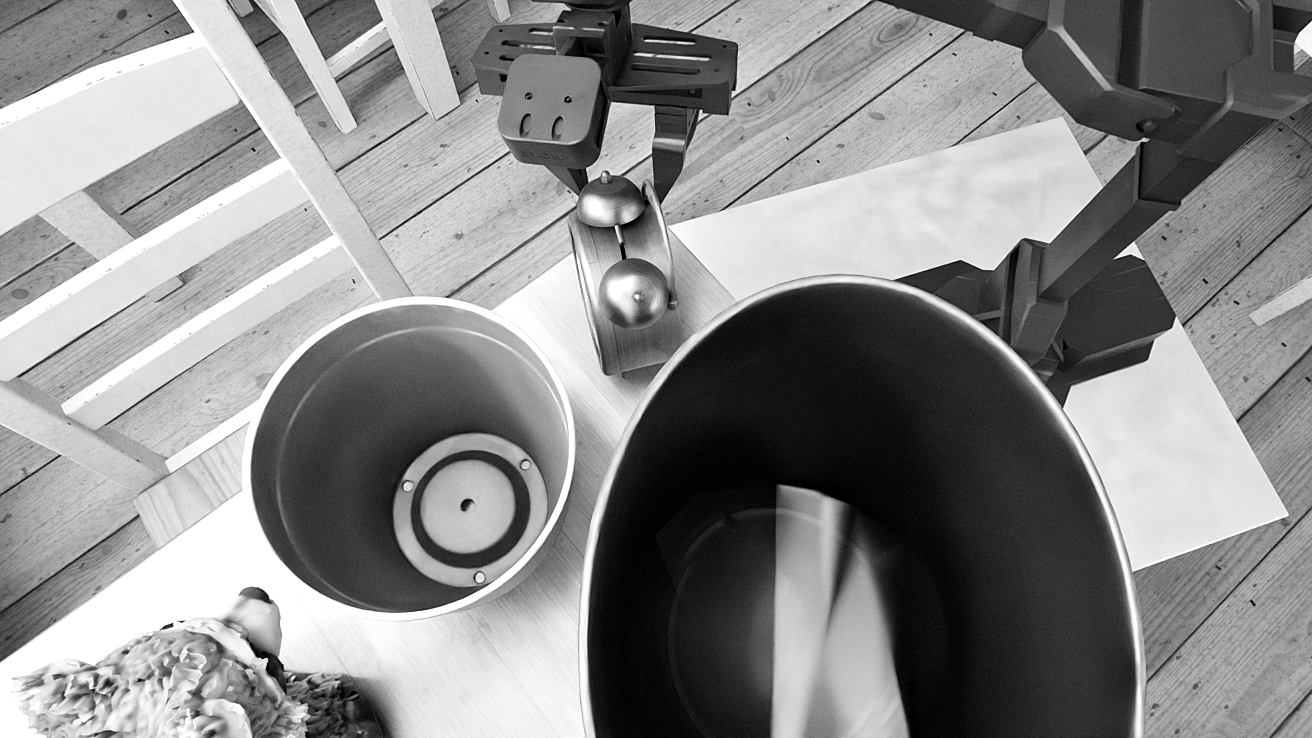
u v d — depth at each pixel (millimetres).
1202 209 1560
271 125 690
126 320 1461
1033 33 406
